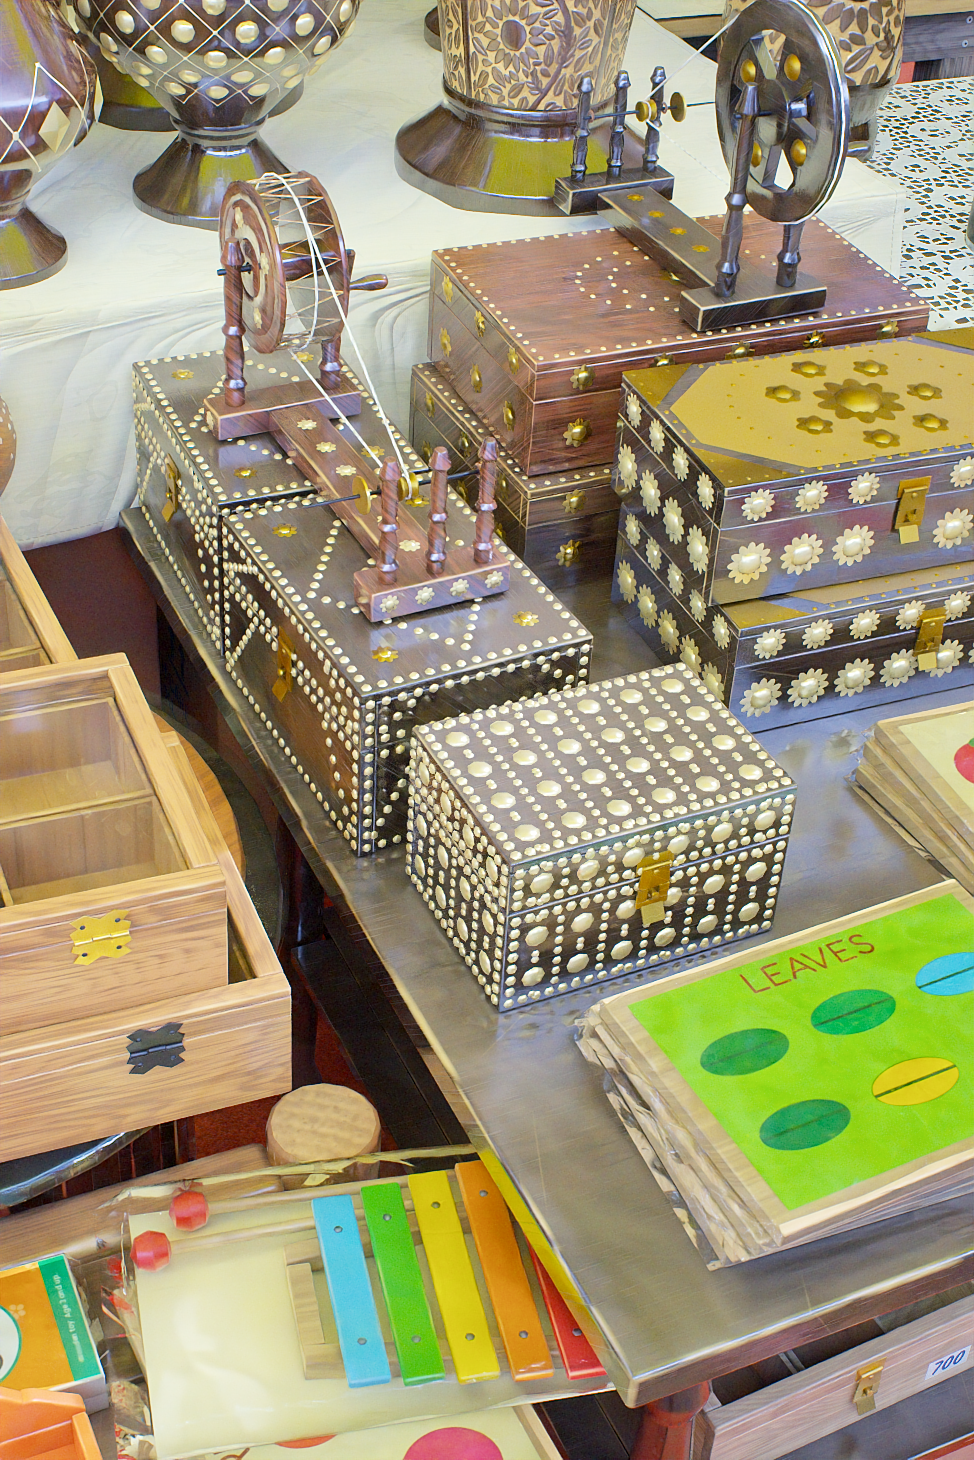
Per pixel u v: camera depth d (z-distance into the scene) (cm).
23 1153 102.8
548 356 132.0
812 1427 127.8
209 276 142.6
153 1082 103.3
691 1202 98.3
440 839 110.6
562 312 137.2
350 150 161.3
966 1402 131.9
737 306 135.8
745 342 137.0
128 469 146.1
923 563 129.6
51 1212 110.0
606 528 140.0
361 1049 154.0
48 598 175.0
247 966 107.1
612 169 150.3
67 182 154.3
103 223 148.5
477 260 143.0
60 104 131.4
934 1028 103.4
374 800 116.0
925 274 169.0
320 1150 112.2
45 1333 101.5
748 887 111.8
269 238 122.4
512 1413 99.3
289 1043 105.4
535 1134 102.1
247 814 128.8
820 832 122.0
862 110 183.1
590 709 112.8
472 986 110.1
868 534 126.3
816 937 108.3
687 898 110.0
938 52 211.3
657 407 127.4
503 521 139.9
